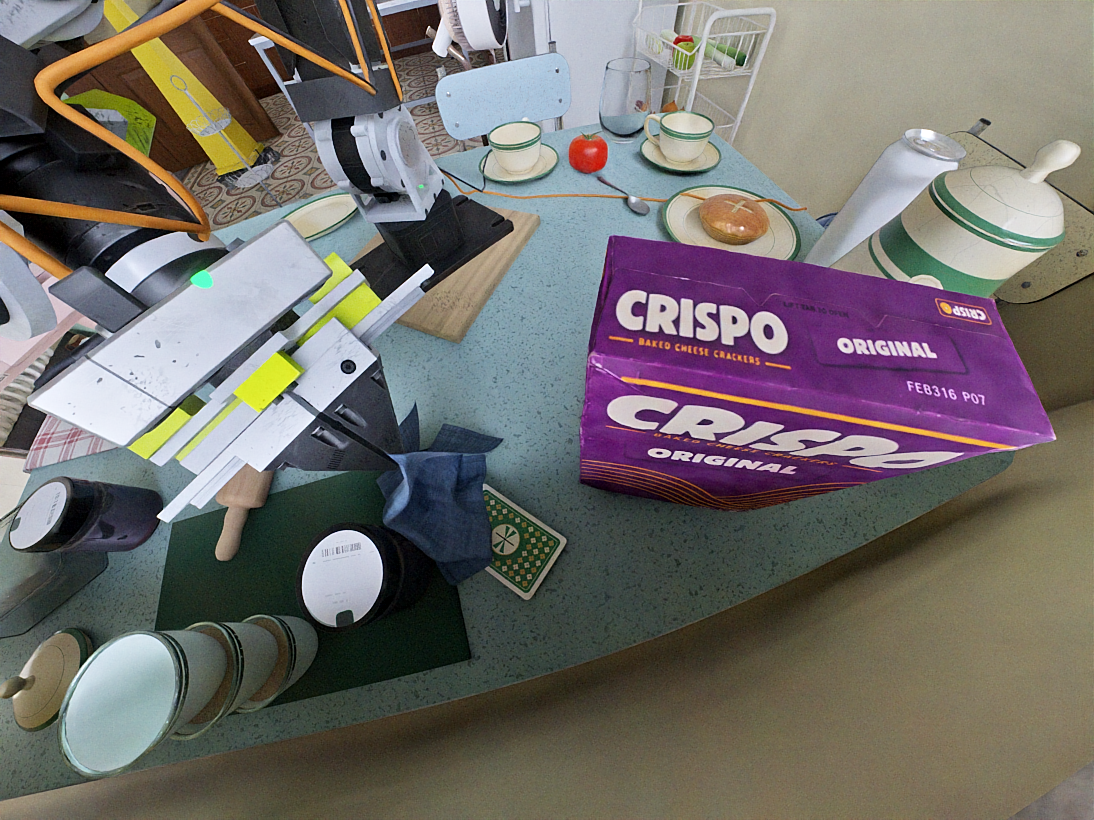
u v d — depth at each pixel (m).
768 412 0.099
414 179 0.299
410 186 0.296
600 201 0.469
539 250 0.427
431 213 0.341
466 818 0.133
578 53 1.150
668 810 0.109
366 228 0.486
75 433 0.348
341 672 0.228
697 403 0.105
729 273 0.113
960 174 0.158
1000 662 0.111
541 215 0.462
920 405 0.086
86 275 0.073
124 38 0.081
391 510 0.225
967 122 0.530
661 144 0.479
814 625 0.207
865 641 0.165
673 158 0.482
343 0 0.175
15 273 0.081
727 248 0.401
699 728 0.150
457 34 0.926
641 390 0.107
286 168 2.213
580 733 0.180
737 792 0.106
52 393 0.069
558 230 0.444
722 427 0.118
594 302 0.380
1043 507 0.214
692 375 0.097
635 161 0.518
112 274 0.107
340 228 0.495
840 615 0.204
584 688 0.240
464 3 0.841
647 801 0.116
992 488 0.302
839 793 0.091
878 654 0.150
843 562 0.297
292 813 0.161
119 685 0.139
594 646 0.232
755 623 0.249
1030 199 0.136
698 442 0.148
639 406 0.119
